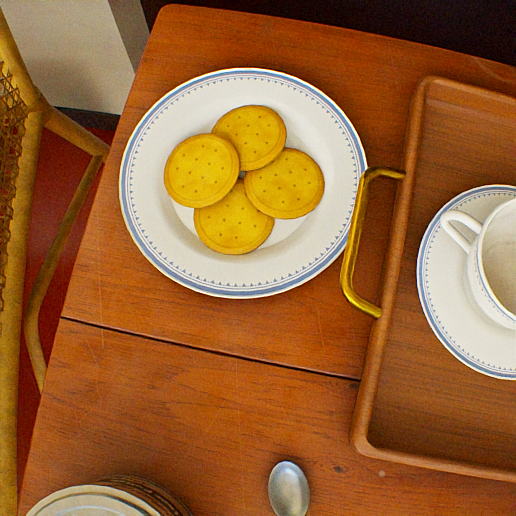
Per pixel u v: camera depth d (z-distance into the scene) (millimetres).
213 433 367
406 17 748
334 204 394
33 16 727
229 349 382
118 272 397
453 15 719
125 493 294
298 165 404
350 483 357
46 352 939
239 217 394
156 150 406
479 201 386
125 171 400
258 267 382
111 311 389
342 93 435
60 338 384
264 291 375
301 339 384
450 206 385
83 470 360
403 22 760
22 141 622
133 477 354
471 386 368
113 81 878
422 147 415
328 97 413
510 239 376
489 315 343
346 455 363
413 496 354
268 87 419
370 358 350
